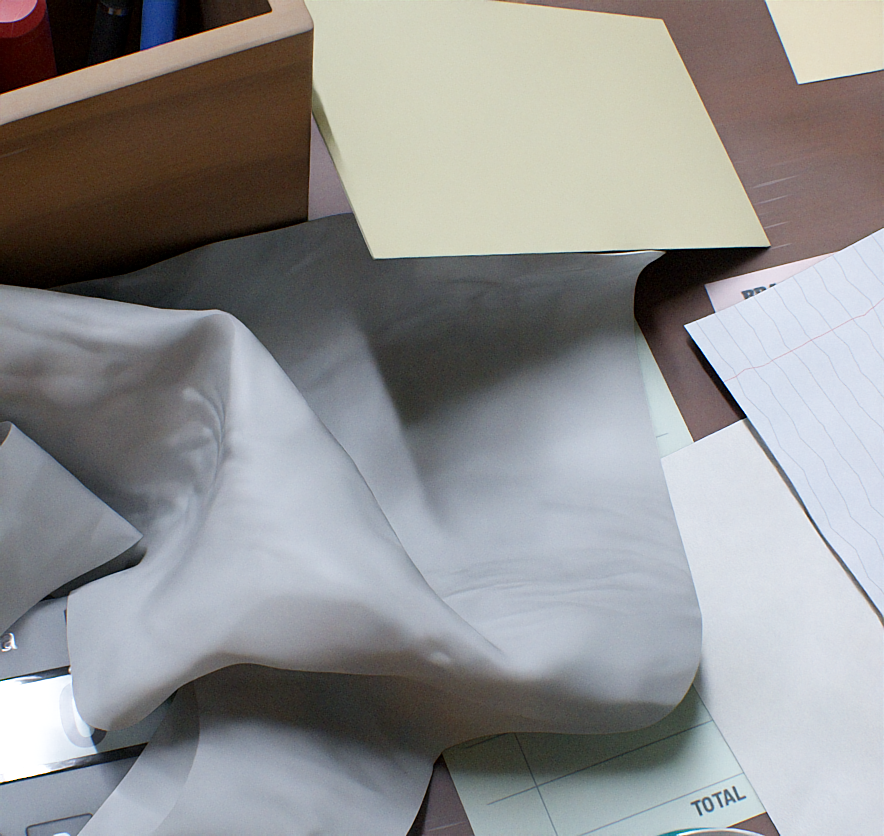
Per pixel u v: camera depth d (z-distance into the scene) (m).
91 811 0.520
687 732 0.565
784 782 0.560
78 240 0.517
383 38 0.545
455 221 0.529
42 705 0.526
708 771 0.560
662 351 0.614
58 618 0.535
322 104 0.515
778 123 0.652
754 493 0.596
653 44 0.640
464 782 0.554
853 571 0.582
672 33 0.663
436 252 0.518
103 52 0.557
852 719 0.569
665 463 0.597
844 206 0.640
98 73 0.464
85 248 0.522
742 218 0.627
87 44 0.584
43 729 0.524
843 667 0.575
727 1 0.670
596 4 0.666
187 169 0.508
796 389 0.608
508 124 0.566
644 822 0.553
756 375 0.607
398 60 0.545
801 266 0.629
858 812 0.558
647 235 0.587
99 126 0.475
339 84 0.523
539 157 0.568
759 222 0.633
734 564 0.586
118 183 0.500
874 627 0.581
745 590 0.583
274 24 0.473
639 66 0.628
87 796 0.521
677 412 0.605
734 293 0.623
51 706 0.527
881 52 0.666
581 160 0.582
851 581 0.586
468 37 0.572
